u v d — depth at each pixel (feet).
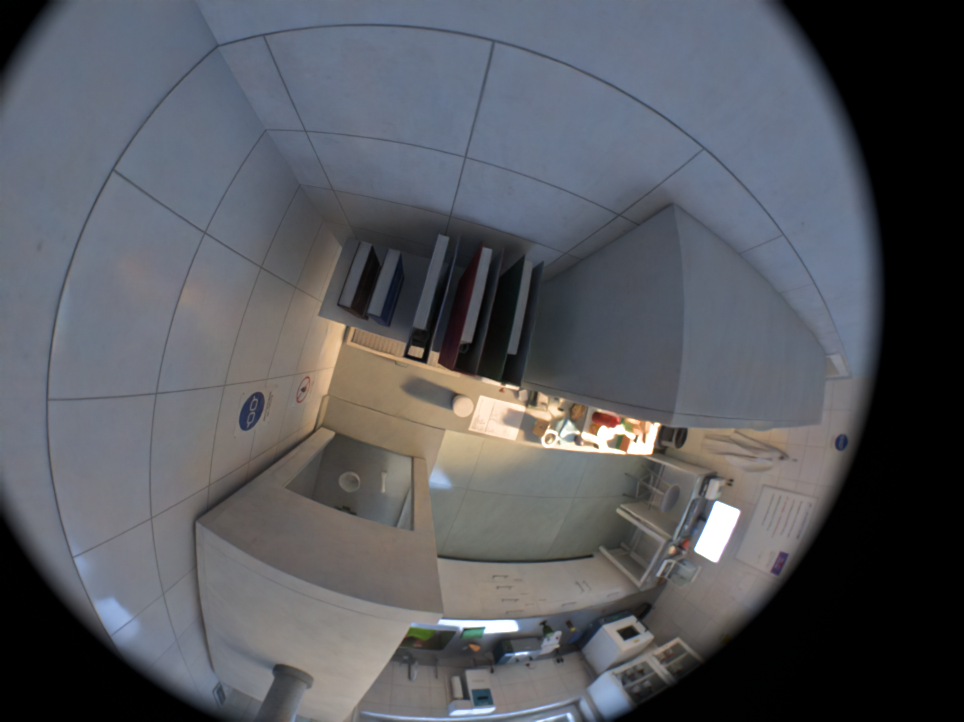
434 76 0.811
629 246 1.238
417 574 1.353
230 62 0.780
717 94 0.336
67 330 0.421
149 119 0.567
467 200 1.613
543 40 0.538
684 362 0.704
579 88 0.645
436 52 0.701
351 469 3.977
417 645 2.765
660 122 0.582
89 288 0.519
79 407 0.448
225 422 1.606
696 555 2.354
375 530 1.857
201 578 0.885
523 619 2.870
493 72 0.723
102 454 0.520
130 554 0.443
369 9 0.565
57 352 0.370
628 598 2.630
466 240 2.175
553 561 5.482
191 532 1.048
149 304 0.859
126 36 0.264
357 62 0.800
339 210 2.275
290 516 1.661
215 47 0.669
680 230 0.845
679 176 0.735
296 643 0.764
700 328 0.735
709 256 0.820
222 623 0.725
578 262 1.871
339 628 0.872
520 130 0.951
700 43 0.242
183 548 0.908
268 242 1.782
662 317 0.884
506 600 3.695
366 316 2.556
